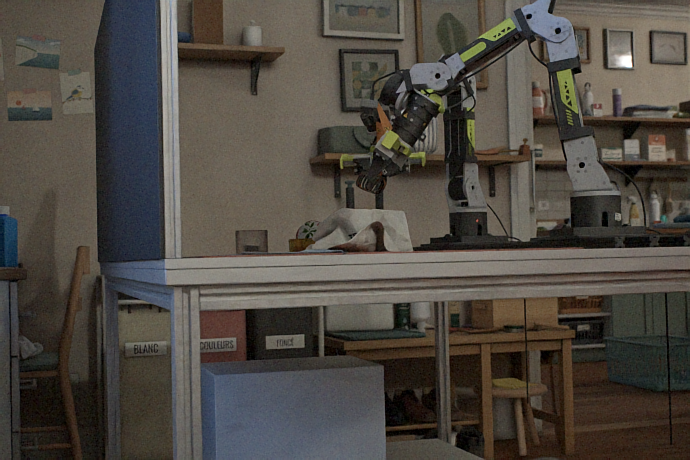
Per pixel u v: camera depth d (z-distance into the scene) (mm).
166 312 3279
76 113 3531
